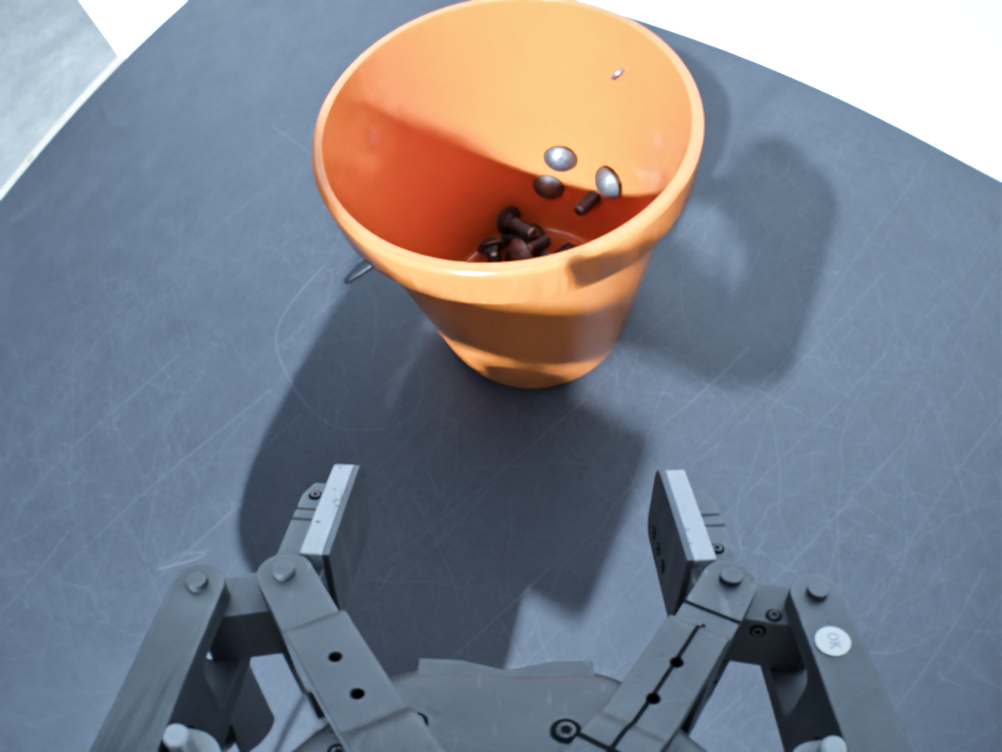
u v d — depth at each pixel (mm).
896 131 692
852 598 501
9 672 561
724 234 661
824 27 784
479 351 527
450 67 499
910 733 442
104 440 661
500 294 373
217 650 121
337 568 138
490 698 100
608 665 513
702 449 577
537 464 592
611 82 484
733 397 592
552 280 363
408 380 641
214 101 862
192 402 664
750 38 886
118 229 788
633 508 565
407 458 610
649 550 548
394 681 103
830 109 715
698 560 130
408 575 566
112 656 559
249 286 713
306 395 649
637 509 564
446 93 519
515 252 624
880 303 607
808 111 717
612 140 534
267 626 122
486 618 543
